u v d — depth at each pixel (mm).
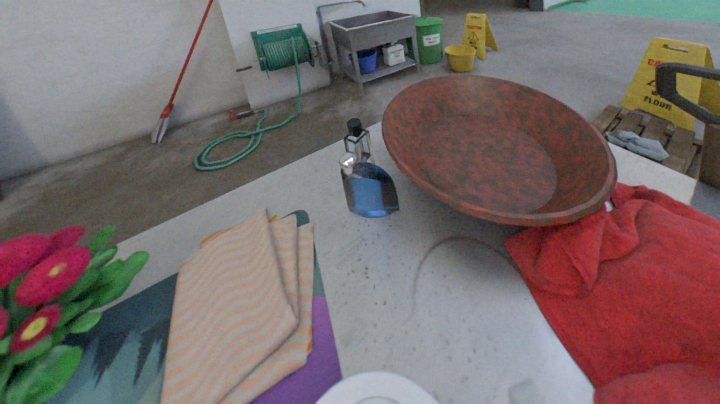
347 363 231
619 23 3252
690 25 2910
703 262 233
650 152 1028
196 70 1745
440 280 286
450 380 216
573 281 257
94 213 1071
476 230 337
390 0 2599
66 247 268
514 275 285
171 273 317
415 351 234
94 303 248
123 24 1521
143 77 1595
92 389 227
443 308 262
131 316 277
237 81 1892
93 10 1447
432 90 625
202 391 210
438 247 320
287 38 1910
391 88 1988
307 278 296
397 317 258
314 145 1385
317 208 390
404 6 2709
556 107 487
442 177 424
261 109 1805
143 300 290
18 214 1101
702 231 258
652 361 211
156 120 1652
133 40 1553
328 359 233
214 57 1796
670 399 177
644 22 3197
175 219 392
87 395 224
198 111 1775
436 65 2380
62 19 1386
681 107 361
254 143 1449
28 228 1027
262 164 1274
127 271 273
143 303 287
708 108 1358
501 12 4671
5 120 1312
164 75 1652
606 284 250
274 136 1499
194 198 1103
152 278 314
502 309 258
